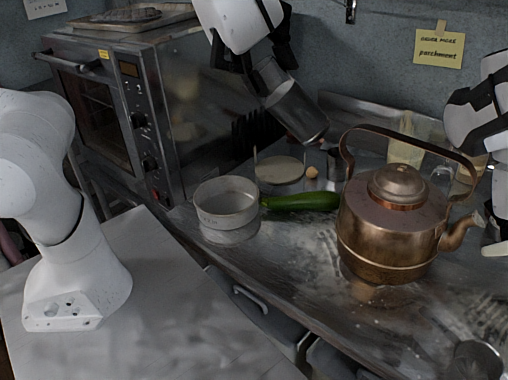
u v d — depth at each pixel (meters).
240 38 0.413
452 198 0.568
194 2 0.400
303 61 1.276
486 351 0.494
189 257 0.735
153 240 0.784
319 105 1.271
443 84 0.974
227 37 0.406
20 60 1.694
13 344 0.580
